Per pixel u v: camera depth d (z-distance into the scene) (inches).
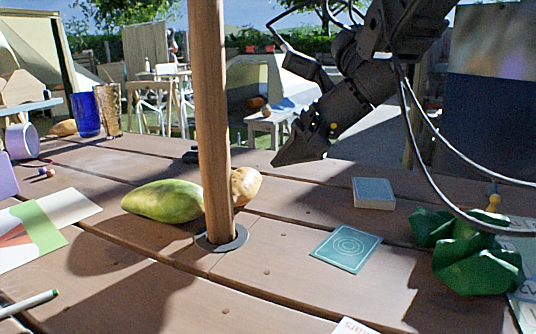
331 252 14.22
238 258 13.95
